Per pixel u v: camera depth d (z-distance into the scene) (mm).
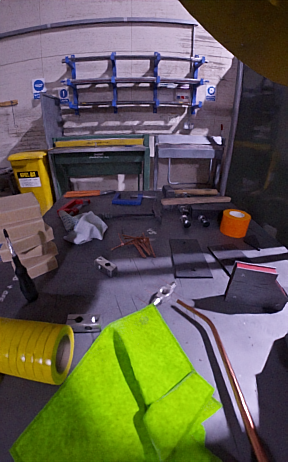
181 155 2455
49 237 380
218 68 2223
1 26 1792
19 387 202
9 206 338
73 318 283
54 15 1811
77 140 2245
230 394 200
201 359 245
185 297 348
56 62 2114
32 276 387
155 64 2108
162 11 1865
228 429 165
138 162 2442
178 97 2399
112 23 1923
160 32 2000
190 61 2047
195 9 266
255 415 174
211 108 2479
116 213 688
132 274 405
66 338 241
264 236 540
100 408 189
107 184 2963
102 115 2482
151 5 1825
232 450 146
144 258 451
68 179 2833
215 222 623
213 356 248
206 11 264
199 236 544
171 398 186
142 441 158
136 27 1962
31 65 2099
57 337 205
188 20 1889
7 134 2507
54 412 179
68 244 508
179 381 218
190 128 2564
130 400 198
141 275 403
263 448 134
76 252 476
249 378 215
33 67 2114
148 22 1930
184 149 2418
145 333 280
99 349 257
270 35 241
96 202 789
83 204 754
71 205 736
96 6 1801
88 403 193
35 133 2537
